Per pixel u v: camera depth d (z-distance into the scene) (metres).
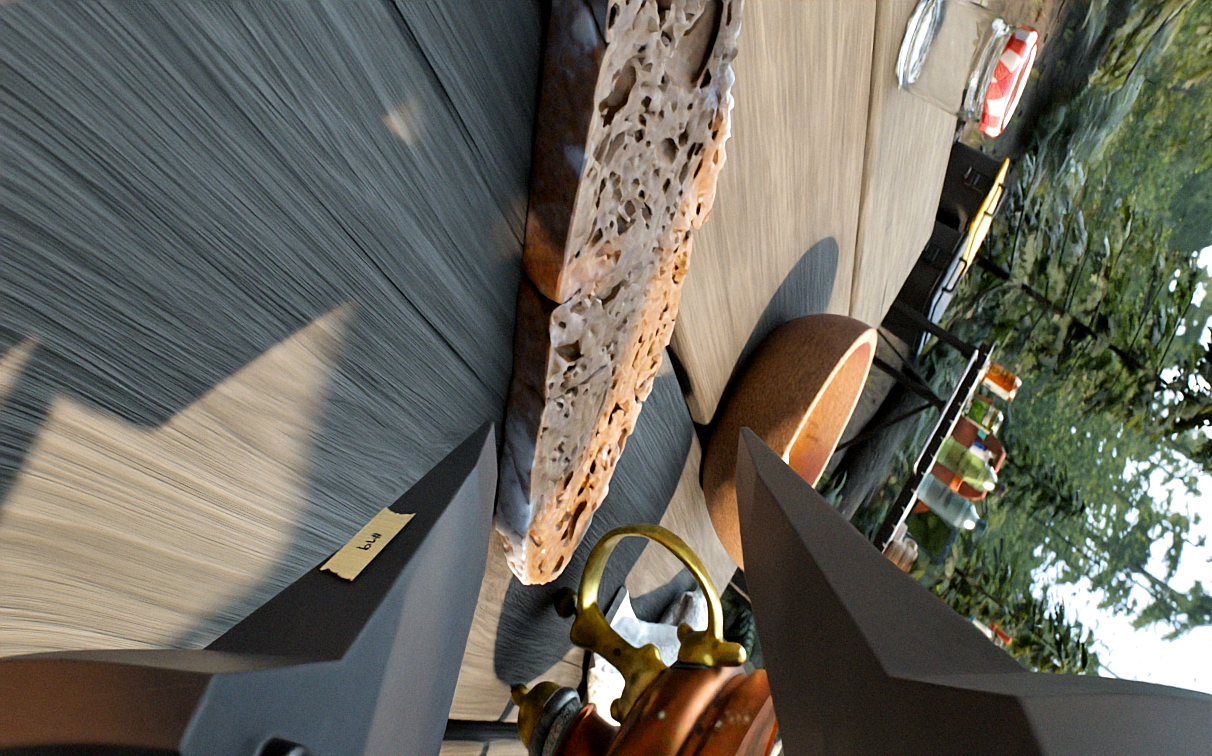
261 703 0.058
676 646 0.409
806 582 0.091
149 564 0.124
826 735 0.087
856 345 0.342
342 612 0.079
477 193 0.150
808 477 0.432
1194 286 4.825
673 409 0.303
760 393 0.335
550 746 0.272
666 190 0.185
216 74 0.097
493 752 0.311
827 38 0.260
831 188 0.341
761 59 0.226
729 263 0.280
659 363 0.230
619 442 0.239
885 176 0.412
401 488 0.174
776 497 0.102
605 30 0.134
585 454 0.223
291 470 0.143
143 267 0.101
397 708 0.087
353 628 0.077
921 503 2.342
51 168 0.085
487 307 0.170
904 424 6.087
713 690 0.237
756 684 0.240
